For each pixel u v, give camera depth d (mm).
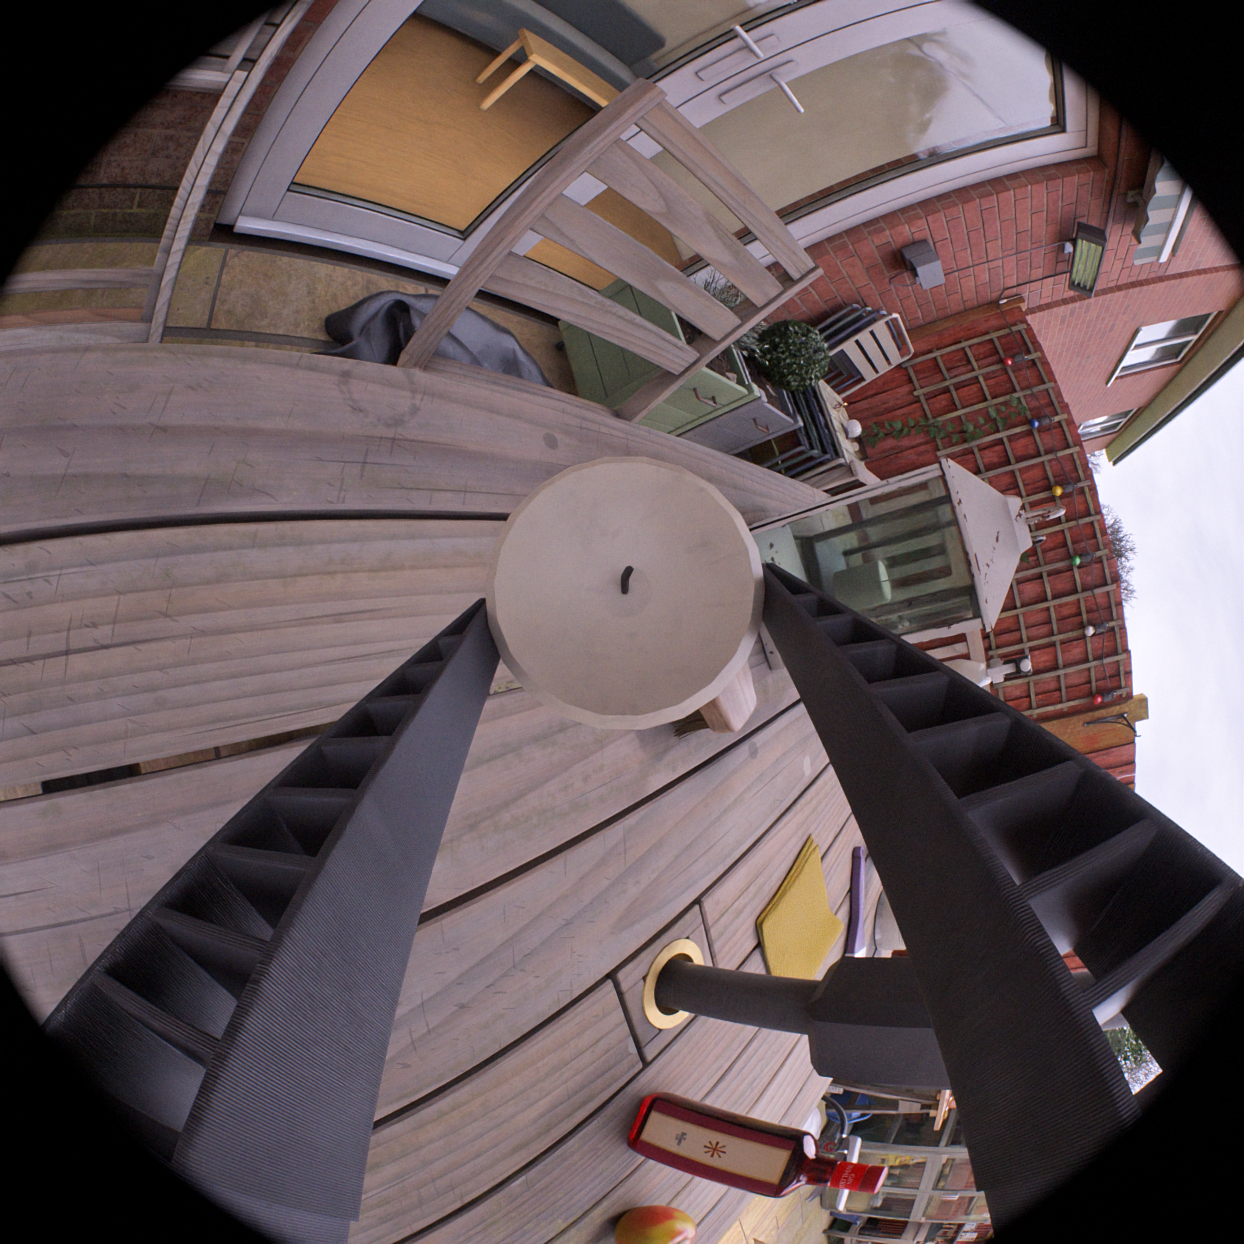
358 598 213
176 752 137
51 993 55
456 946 205
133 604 132
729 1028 342
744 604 106
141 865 112
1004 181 887
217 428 165
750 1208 1296
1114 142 465
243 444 176
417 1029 174
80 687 108
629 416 890
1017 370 1654
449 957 200
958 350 1806
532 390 741
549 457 328
